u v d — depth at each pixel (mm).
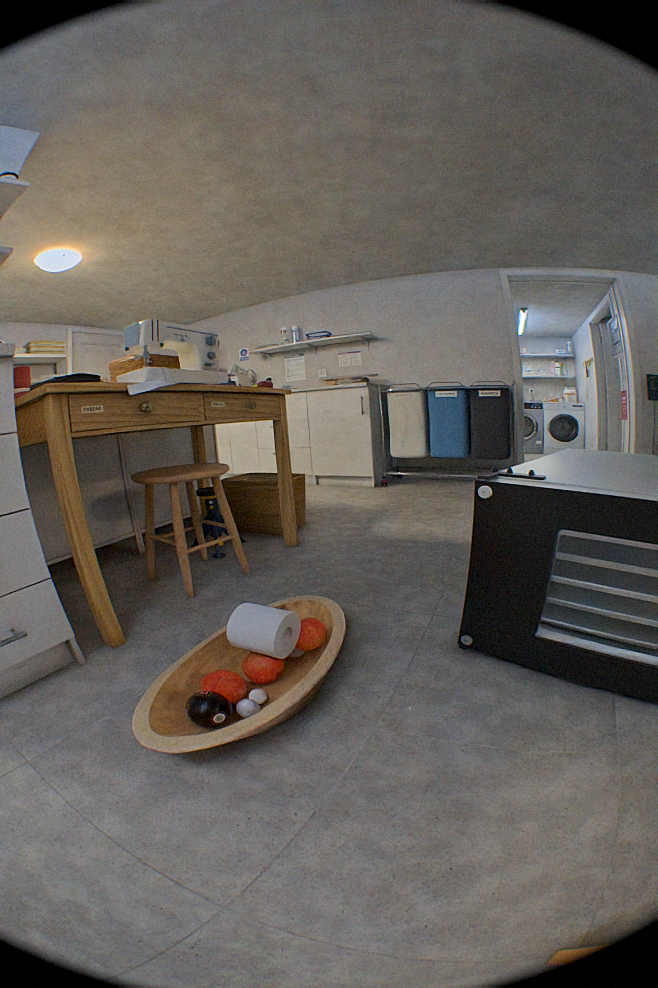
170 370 1099
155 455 1622
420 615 943
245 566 1299
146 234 1605
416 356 2841
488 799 335
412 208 1504
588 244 1522
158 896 163
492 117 572
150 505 1205
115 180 972
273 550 1544
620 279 1801
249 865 250
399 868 234
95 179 913
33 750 411
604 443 3523
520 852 211
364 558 1396
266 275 2588
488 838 257
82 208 1130
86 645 813
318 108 653
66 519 727
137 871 205
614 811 215
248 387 1216
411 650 786
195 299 2993
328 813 356
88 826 272
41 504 1146
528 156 791
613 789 262
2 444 560
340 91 538
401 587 1126
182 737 428
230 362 3694
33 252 1406
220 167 1049
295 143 906
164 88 414
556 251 1764
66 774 376
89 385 713
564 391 4490
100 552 1575
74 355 3138
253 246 2013
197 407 1048
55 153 613
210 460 1948
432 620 910
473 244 1910
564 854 175
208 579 1265
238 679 606
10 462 579
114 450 1424
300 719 583
